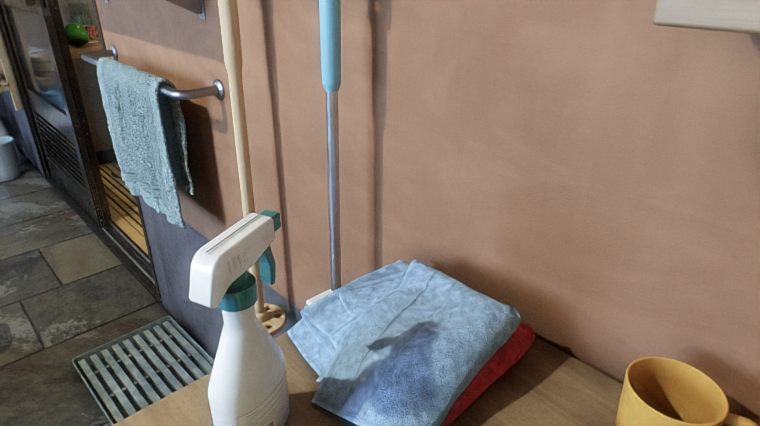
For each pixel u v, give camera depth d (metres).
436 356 0.494
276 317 1.092
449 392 0.484
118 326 1.794
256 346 0.436
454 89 0.606
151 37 1.222
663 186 0.465
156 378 1.520
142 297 1.949
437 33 0.599
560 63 0.501
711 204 0.440
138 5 1.221
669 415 0.476
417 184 0.702
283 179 0.966
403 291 0.599
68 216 2.556
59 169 2.730
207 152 1.185
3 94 3.239
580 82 0.492
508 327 0.535
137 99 1.113
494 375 0.535
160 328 1.727
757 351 0.449
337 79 0.662
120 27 1.354
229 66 0.835
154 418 0.505
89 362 1.615
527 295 0.619
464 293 0.575
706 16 0.266
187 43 1.090
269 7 0.830
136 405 1.470
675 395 0.467
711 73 0.411
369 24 0.676
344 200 0.840
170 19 1.115
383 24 0.658
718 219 0.440
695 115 0.429
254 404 0.442
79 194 2.538
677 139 0.444
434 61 0.615
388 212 0.766
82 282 2.038
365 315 0.561
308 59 0.796
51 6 2.046
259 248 0.420
